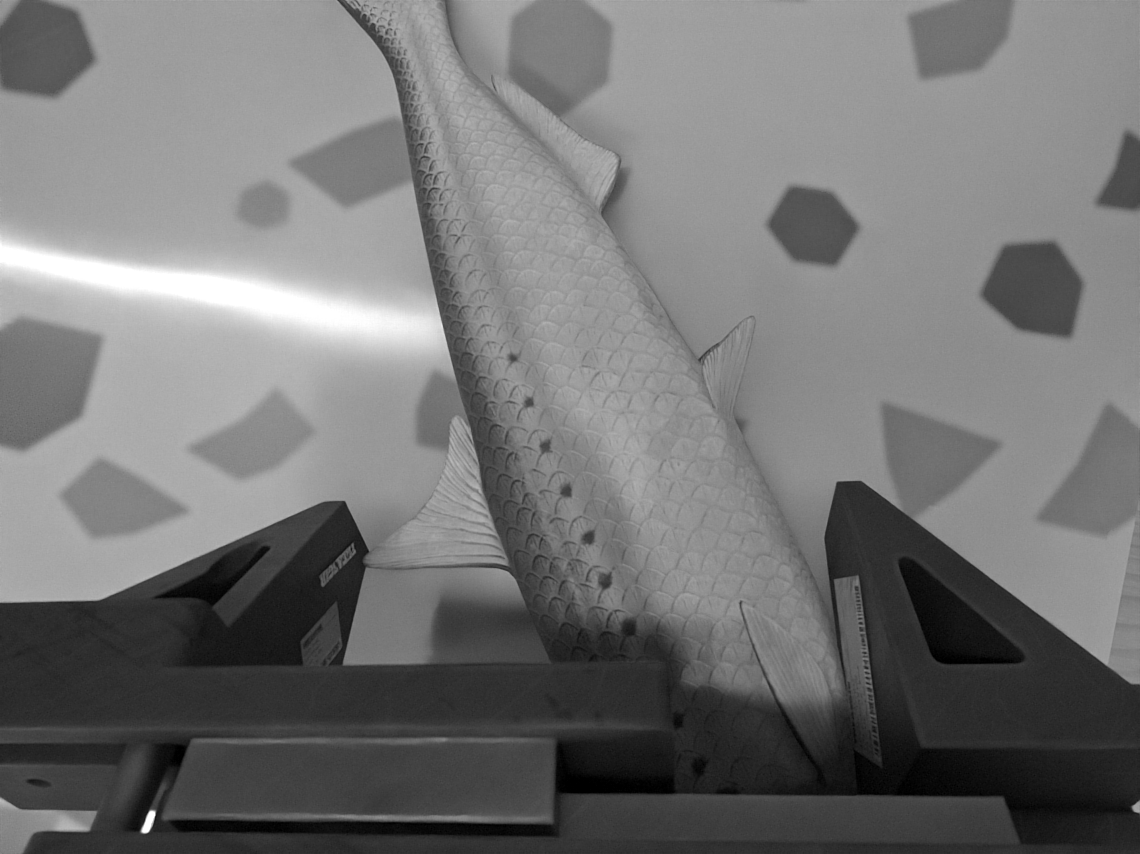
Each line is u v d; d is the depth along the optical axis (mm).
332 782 77
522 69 159
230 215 156
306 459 157
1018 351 162
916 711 97
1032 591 162
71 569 155
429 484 158
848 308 161
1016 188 162
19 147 155
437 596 158
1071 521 163
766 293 160
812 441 161
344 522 137
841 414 161
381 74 158
